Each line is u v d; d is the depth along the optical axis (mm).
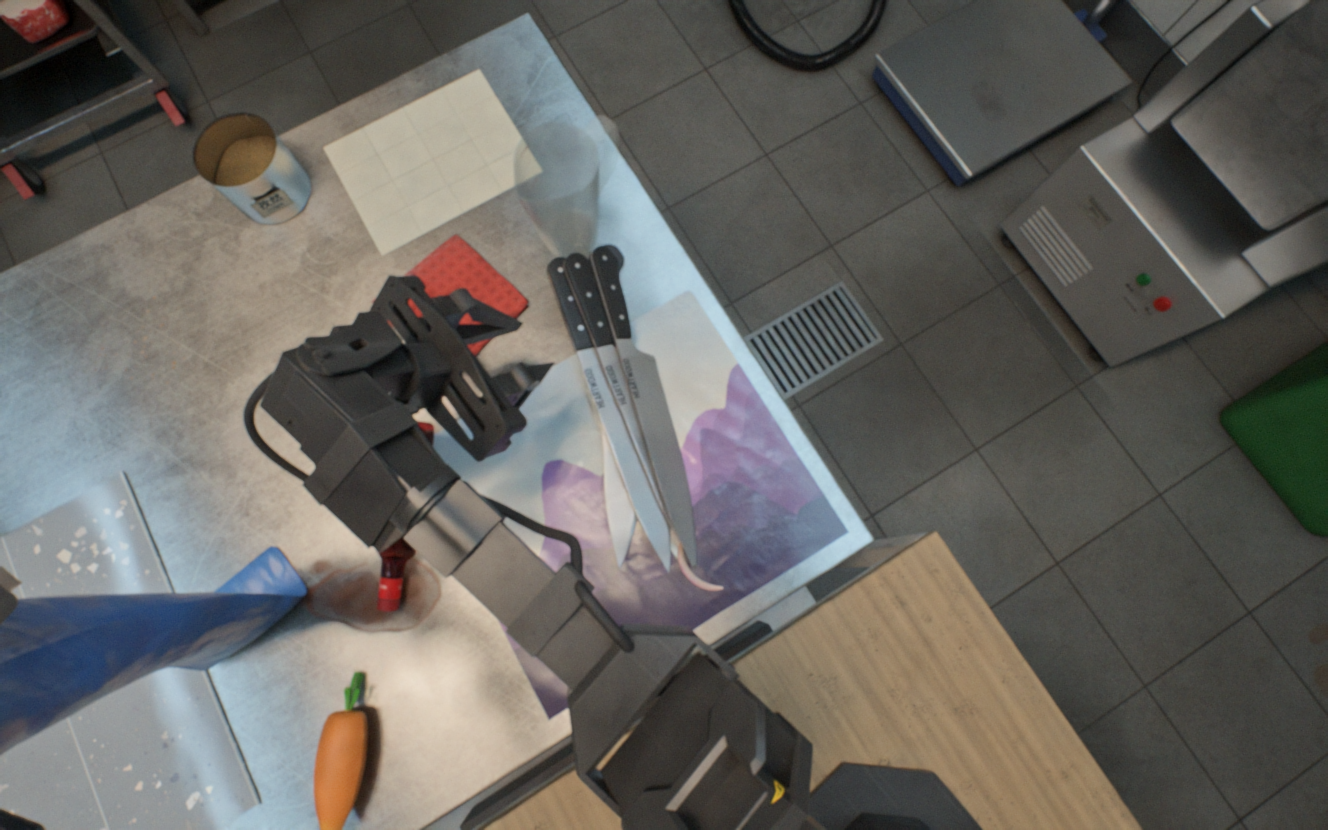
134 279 703
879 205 1660
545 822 604
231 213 719
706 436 661
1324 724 1387
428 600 628
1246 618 1435
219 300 697
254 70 1756
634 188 724
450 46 1771
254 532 643
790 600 1303
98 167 1693
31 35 1464
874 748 617
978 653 635
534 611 370
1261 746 1378
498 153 734
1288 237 1148
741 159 1691
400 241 710
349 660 616
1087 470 1509
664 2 1800
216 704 606
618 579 631
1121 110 1719
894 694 627
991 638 638
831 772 611
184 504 649
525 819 605
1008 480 1505
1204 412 1538
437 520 371
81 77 1754
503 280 694
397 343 422
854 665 633
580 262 668
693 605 625
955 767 613
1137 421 1534
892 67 1634
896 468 1512
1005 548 1471
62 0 1498
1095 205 1324
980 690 628
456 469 655
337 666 615
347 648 618
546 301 695
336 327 418
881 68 1649
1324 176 1056
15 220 1661
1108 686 1406
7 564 634
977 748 617
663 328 687
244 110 1729
